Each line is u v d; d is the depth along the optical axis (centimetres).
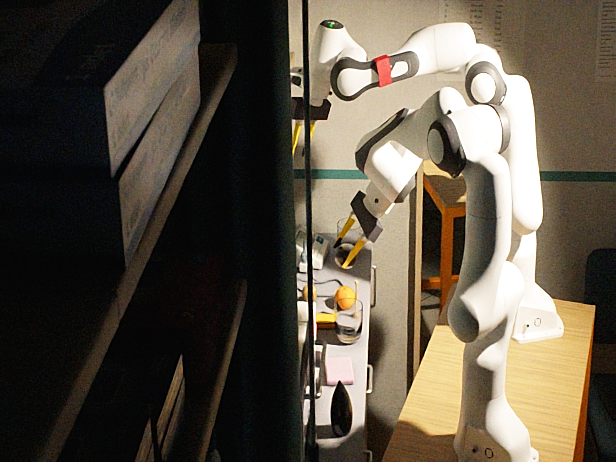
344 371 281.7
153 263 145.6
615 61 334.3
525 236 295.2
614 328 352.6
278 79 159.8
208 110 129.8
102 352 83.0
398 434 261.5
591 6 329.4
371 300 370.7
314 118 296.7
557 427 262.1
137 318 134.9
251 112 167.6
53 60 91.9
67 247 90.0
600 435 328.3
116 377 124.6
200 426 131.3
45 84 85.8
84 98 85.0
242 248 169.7
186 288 139.6
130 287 91.8
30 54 93.9
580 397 273.1
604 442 324.8
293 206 174.5
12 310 85.0
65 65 90.4
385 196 274.2
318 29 285.1
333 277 332.8
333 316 308.7
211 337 138.9
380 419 386.4
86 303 85.7
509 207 232.6
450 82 341.9
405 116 255.0
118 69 89.0
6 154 87.4
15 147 87.1
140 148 95.9
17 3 111.4
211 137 169.4
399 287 368.0
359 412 268.0
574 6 329.9
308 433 251.9
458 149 230.6
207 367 139.2
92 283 88.7
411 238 361.4
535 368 285.8
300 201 360.8
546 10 331.2
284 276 171.1
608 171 346.7
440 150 231.8
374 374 380.4
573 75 337.2
